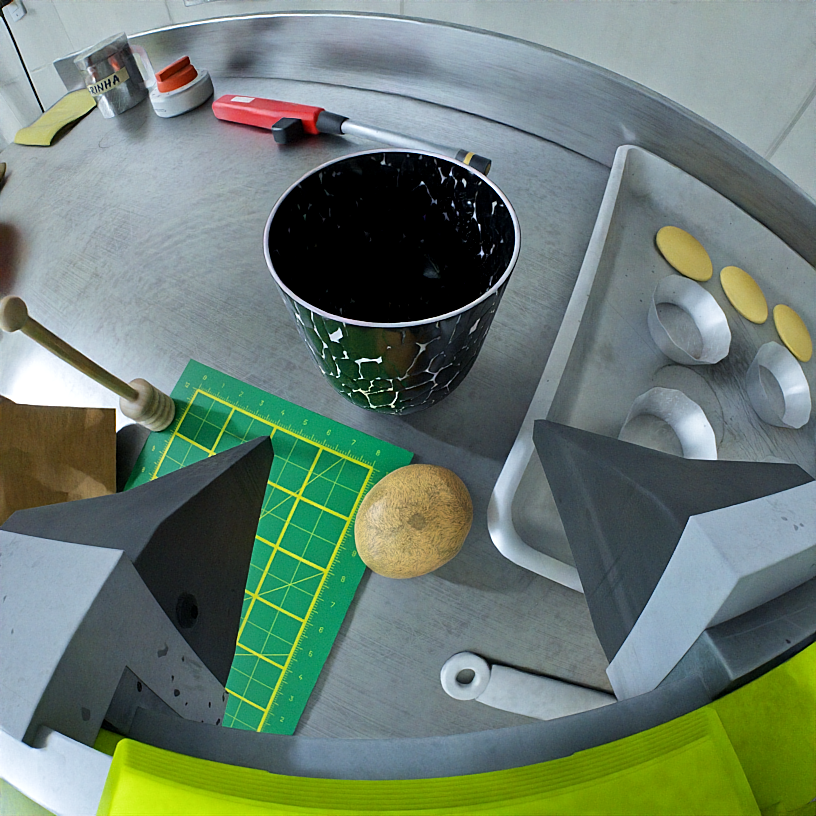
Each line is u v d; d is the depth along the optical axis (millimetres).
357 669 148
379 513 125
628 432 181
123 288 211
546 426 93
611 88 197
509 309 207
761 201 196
